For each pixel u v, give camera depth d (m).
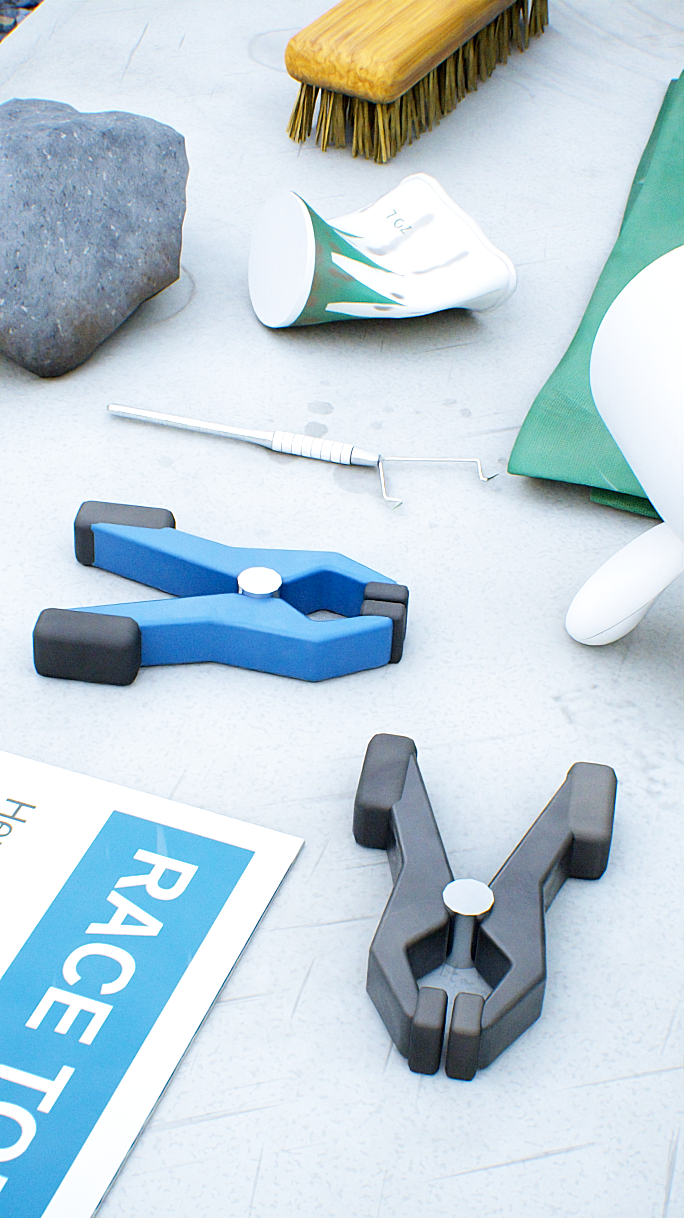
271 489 0.820
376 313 0.878
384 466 0.834
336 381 0.877
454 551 0.796
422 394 0.873
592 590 0.743
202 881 0.663
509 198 0.997
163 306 0.914
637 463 0.690
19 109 0.895
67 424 0.846
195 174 1.001
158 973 0.635
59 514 0.803
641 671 0.750
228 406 0.860
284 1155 0.591
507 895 0.640
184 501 0.812
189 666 0.741
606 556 0.798
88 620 0.725
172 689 0.732
